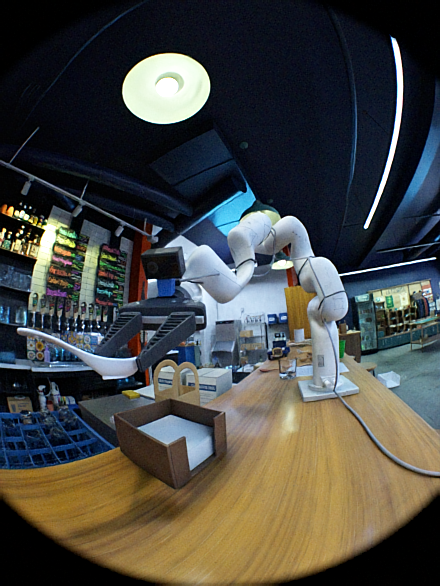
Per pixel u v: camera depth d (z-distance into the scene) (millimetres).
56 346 1536
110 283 2313
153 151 1733
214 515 99
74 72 440
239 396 578
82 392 1656
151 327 276
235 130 1540
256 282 5125
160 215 2625
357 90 708
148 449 184
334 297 462
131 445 205
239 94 1098
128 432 212
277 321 4643
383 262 5174
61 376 1239
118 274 2457
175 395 480
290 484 142
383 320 4857
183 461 179
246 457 232
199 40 502
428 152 792
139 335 2479
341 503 70
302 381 601
